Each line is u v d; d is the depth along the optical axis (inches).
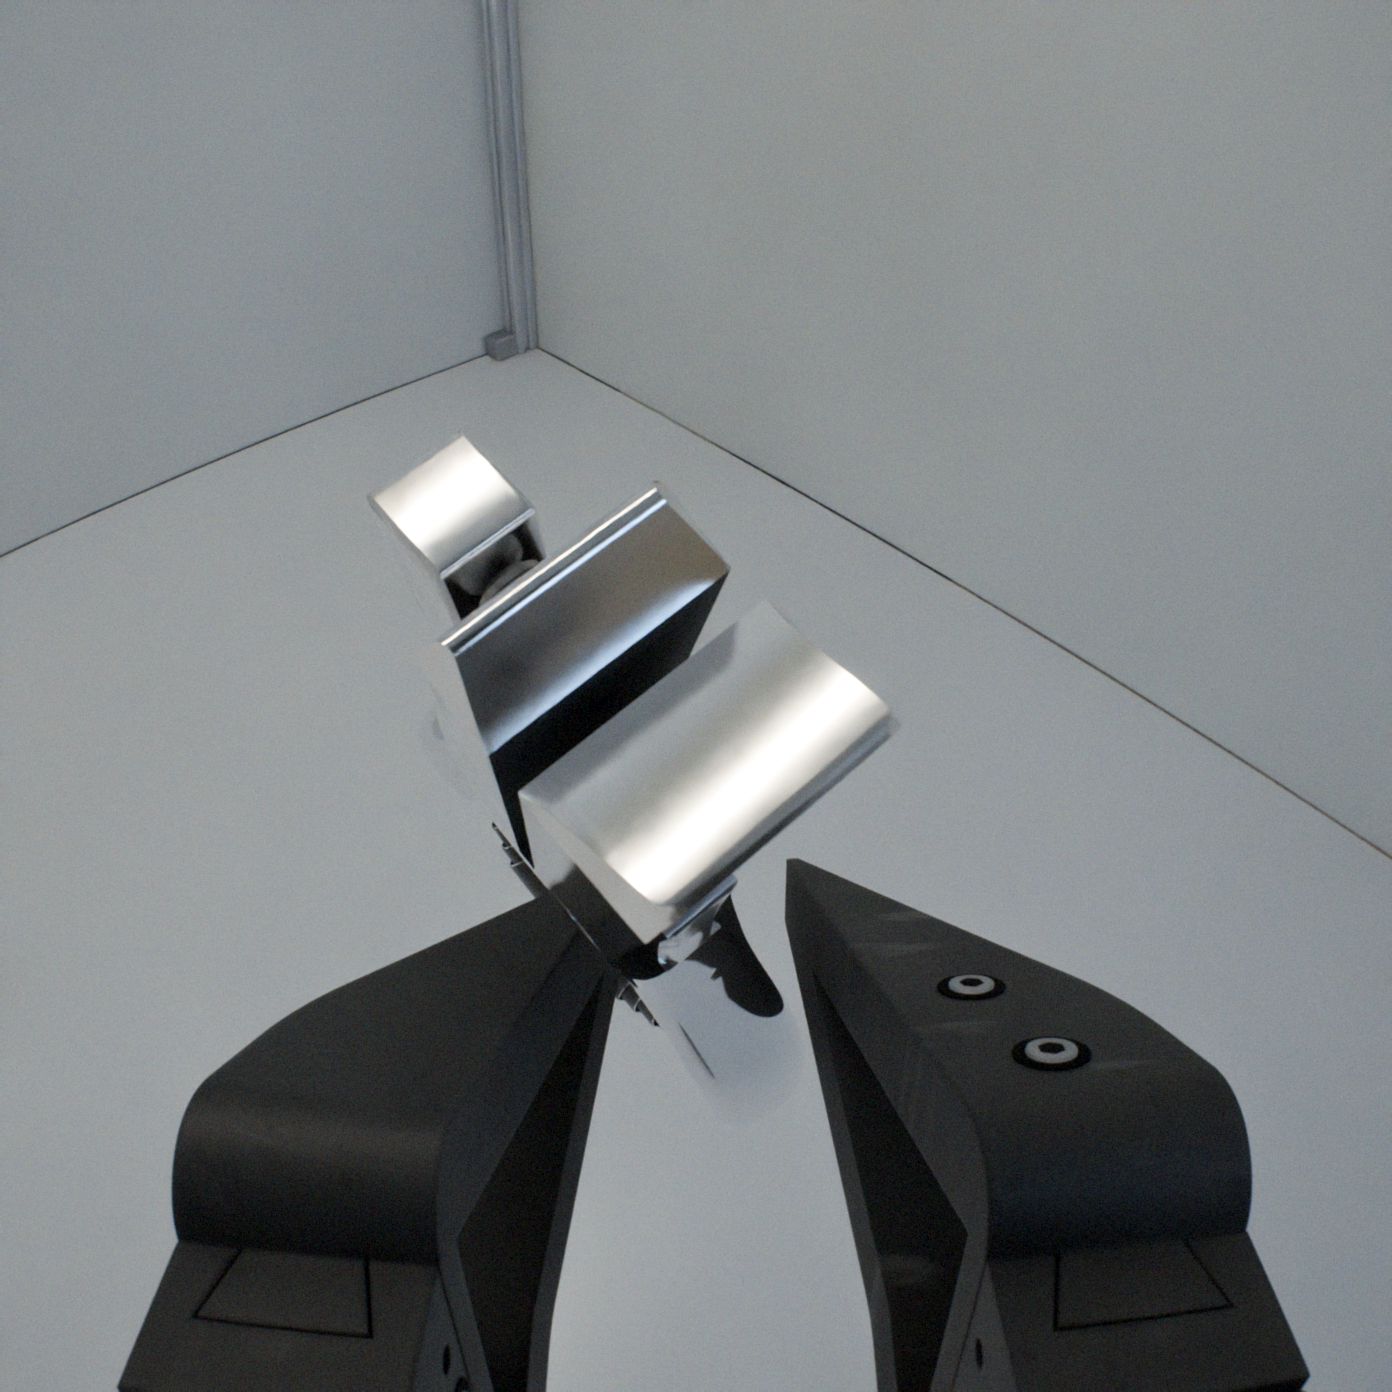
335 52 25.11
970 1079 2.91
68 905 18.00
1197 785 20.59
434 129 28.33
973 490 23.56
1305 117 14.40
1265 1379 2.18
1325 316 15.77
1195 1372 2.23
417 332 31.74
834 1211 14.52
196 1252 2.59
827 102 21.32
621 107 26.04
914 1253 3.82
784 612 24.36
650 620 2.05
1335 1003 16.81
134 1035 16.18
